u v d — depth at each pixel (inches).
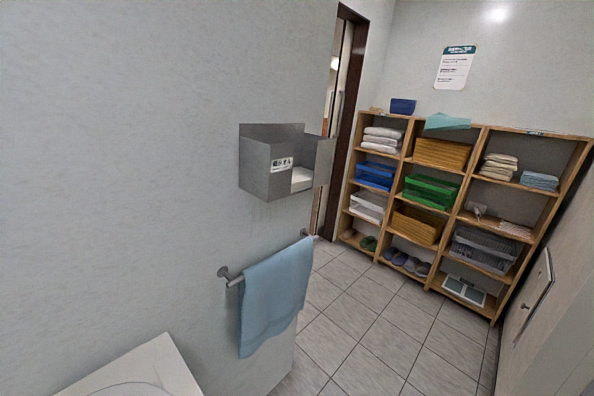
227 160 23.77
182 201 21.70
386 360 55.79
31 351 17.02
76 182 15.88
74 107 14.69
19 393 17.29
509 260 62.81
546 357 37.19
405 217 79.18
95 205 17.04
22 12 12.22
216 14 18.84
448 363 56.52
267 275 29.09
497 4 62.30
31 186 14.42
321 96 30.96
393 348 58.72
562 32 55.94
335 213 95.06
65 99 14.30
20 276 15.34
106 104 15.74
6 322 15.55
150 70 16.89
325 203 97.70
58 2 12.96
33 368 17.43
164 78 17.65
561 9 55.35
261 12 21.48
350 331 61.96
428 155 70.58
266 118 25.63
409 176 79.30
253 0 20.61
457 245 77.36
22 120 13.35
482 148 61.63
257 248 31.26
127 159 17.57
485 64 66.27
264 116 25.36
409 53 78.45
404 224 80.09
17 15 12.14
